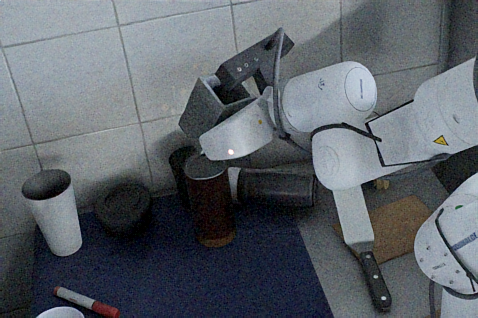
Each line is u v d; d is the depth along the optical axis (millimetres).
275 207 1397
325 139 870
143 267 1301
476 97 698
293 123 933
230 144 948
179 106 1382
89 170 1422
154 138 1411
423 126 763
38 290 1281
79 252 1351
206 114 1066
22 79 1285
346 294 1200
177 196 1456
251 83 1386
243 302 1209
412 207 1351
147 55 1309
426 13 1379
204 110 1067
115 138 1393
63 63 1284
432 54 1435
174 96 1368
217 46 1328
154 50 1306
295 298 1204
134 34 1281
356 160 854
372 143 872
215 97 1040
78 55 1282
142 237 1367
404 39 1402
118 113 1363
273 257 1287
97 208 1353
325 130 870
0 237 1468
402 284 1205
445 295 996
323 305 1185
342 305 1182
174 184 1483
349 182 862
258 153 1483
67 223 1301
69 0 1223
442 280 865
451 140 753
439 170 1611
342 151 855
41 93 1308
